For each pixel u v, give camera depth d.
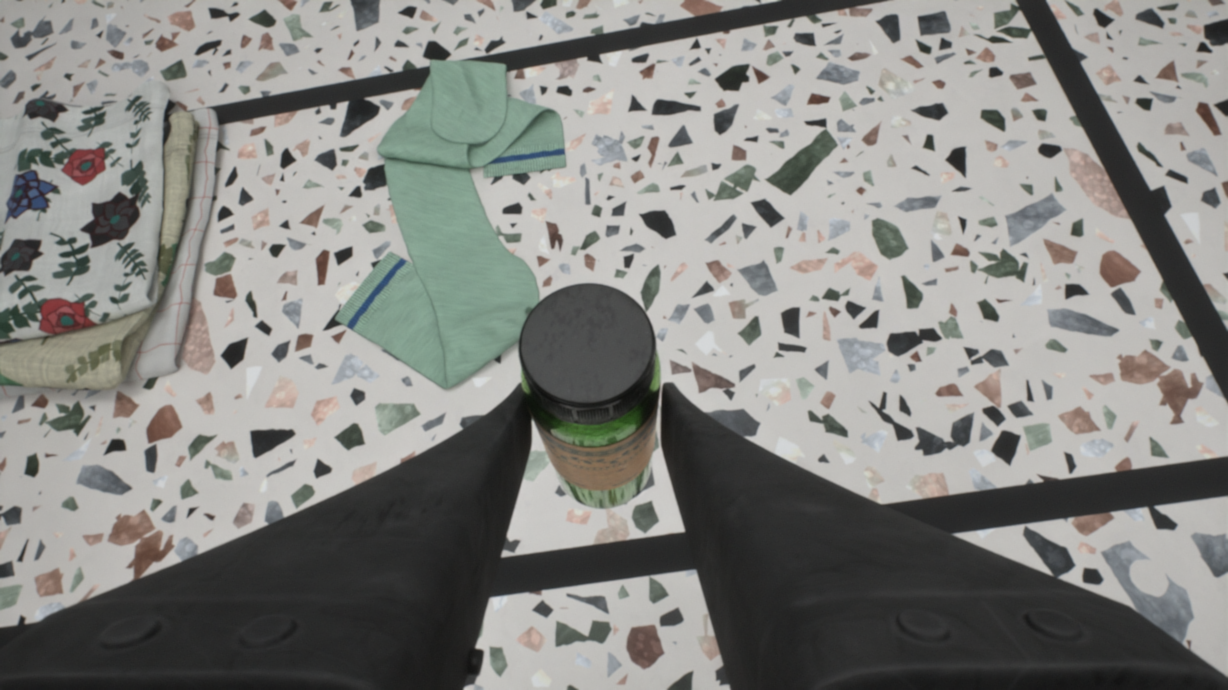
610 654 0.453
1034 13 0.626
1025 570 0.077
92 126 0.641
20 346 0.542
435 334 0.552
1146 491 0.463
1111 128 0.573
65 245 0.578
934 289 0.532
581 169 0.604
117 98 0.684
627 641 0.456
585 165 0.605
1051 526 0.460
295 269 0.589
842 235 0.557
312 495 0.512
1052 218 0.546
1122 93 0.585
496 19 0.681
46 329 0.542
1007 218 0.550
